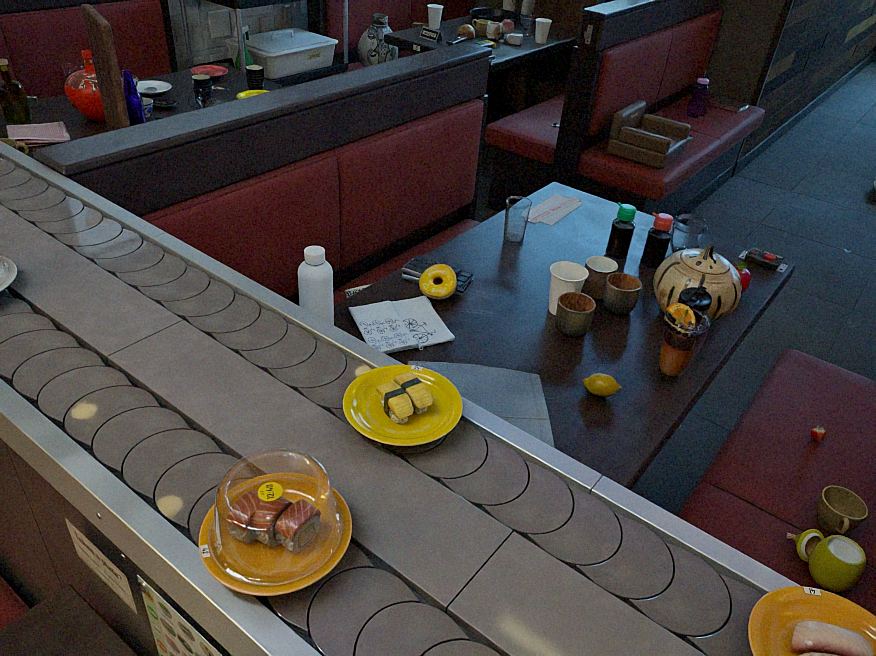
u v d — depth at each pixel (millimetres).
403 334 1539
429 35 3741
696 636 680
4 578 1482
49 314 1014
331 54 3872
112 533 777
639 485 2252
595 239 2011
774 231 3845
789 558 1493
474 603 684
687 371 1532
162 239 1211
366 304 1656
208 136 1624
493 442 871
